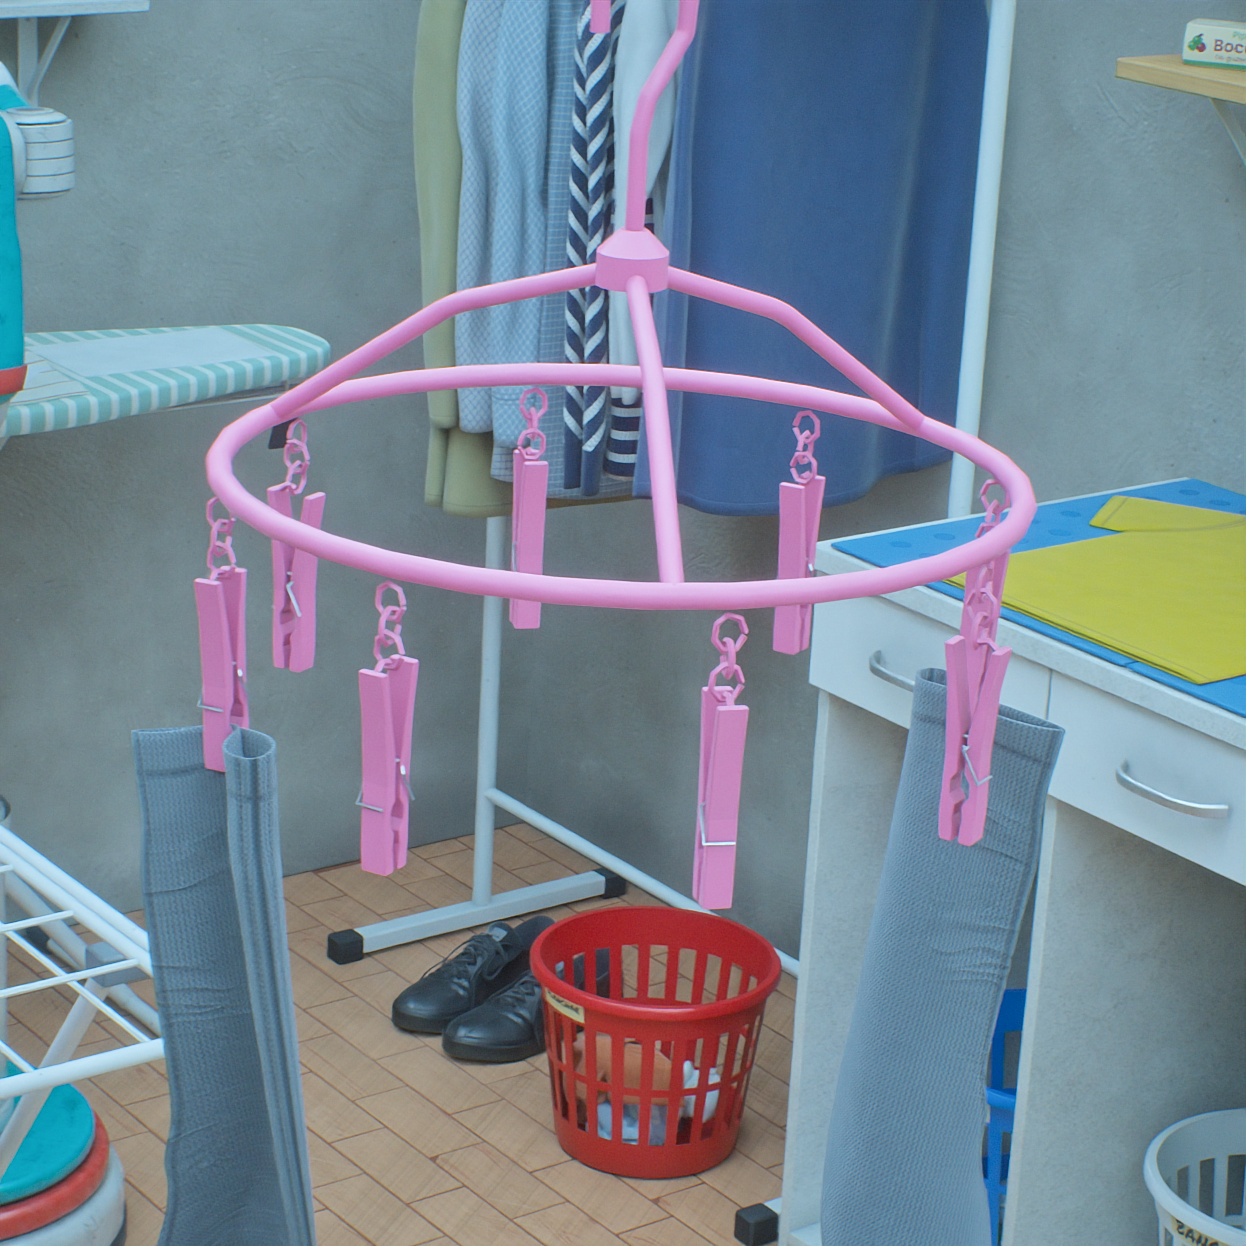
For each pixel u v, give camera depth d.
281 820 4.495
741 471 3.594
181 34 4.045
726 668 1.022
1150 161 3.537
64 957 4.189
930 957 1.237
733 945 3.852
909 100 3.596
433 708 4.601
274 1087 1.152
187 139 4.092
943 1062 1.248
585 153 3.548
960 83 3.635
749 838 4.325
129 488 4.190
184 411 4.206
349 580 4.446
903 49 3.569
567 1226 3.616
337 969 4.239
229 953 1.173
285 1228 1.219
